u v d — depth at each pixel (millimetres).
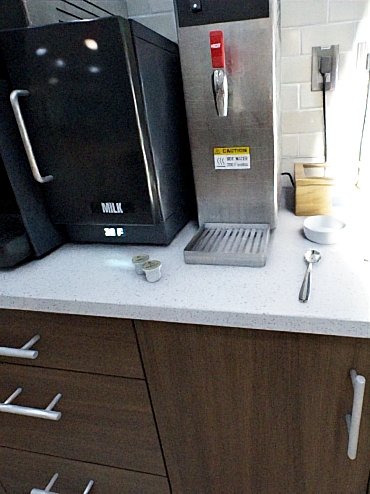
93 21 422
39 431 626
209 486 586
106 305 423
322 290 419
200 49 511
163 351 475
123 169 497
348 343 406
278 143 663
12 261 508
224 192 597
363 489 507
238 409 492
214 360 462
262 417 489
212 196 605
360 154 885
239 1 474
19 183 509
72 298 434
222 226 619
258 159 561
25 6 520
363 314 367
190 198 701
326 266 481
